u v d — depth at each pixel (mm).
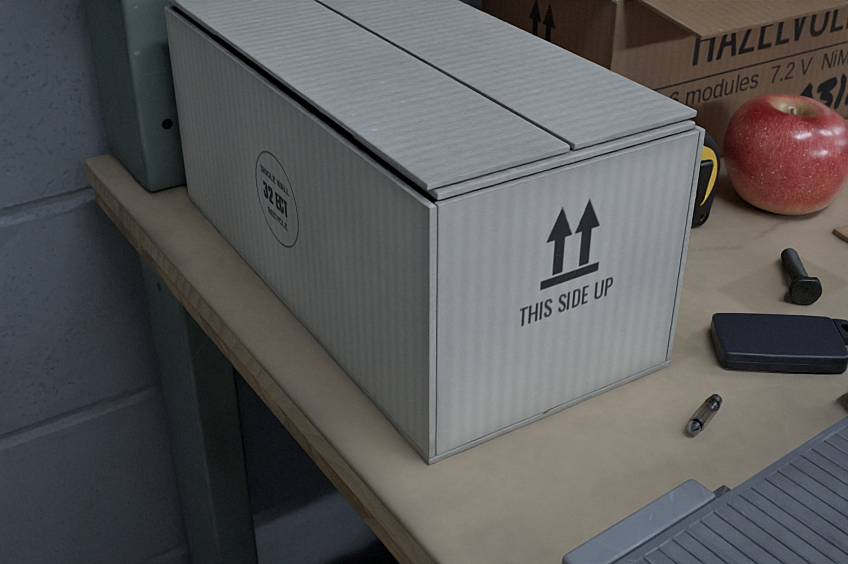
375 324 489
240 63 552
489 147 440
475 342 459
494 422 491
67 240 827
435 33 569
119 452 947
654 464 481
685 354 555
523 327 471
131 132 707
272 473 1068
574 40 692
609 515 453
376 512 472
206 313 609
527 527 447
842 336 552
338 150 471
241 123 574
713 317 566
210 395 820
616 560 406
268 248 592
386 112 473
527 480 472
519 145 442
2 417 864
